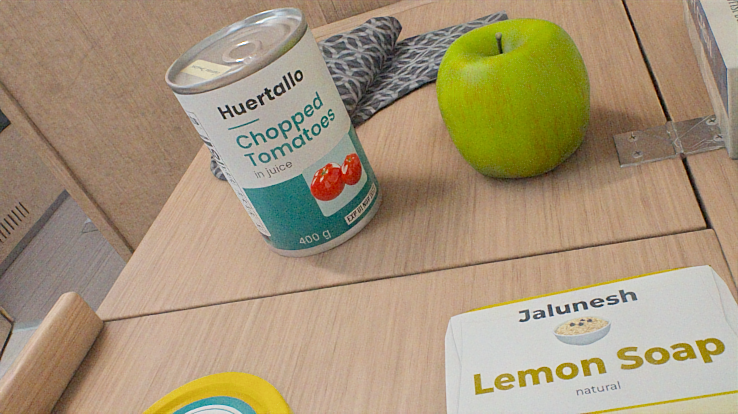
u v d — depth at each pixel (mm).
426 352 261
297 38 292
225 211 415
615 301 204
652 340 188
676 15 397
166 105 1299
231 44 322
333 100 317
